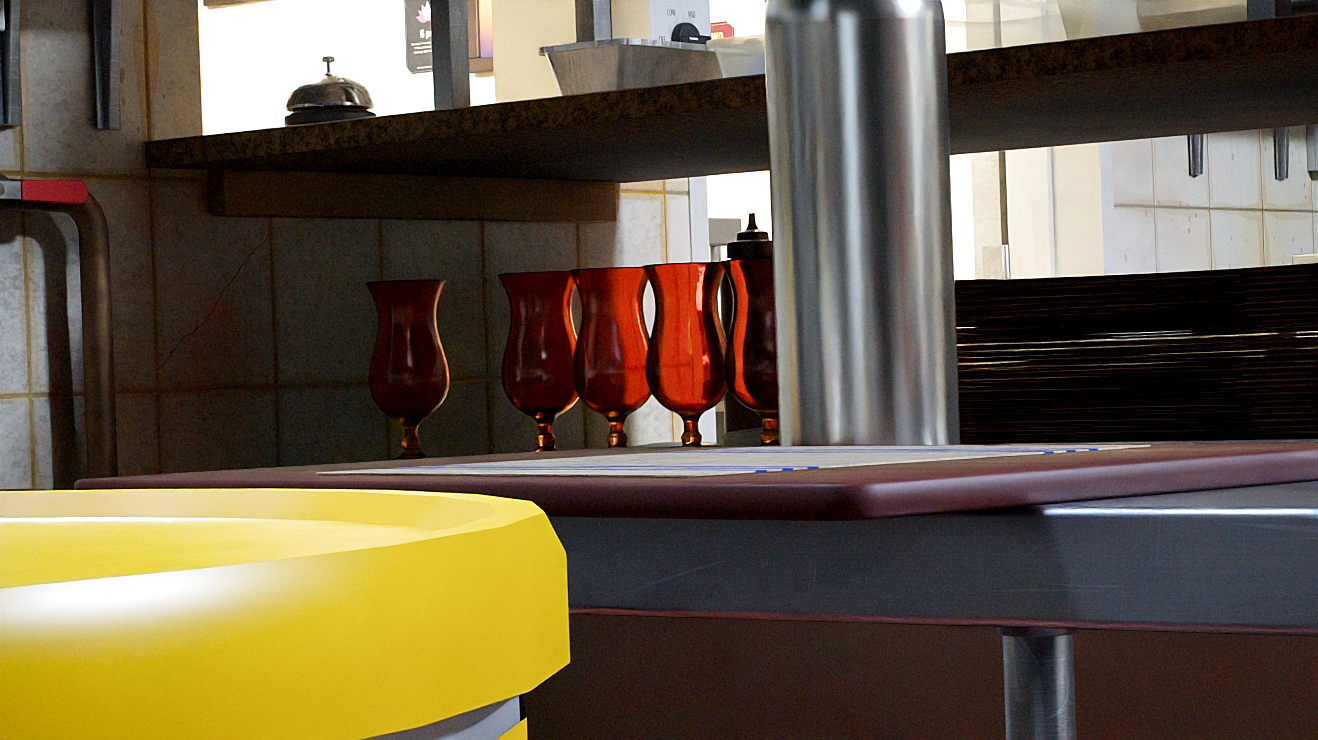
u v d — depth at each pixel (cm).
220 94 765.3
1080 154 433.5
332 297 319.3
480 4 708.2
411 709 15.6
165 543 20.7
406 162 305.8
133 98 299.8
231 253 308.9
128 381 298.5
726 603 111.4
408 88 724.9
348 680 15.2
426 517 21.6
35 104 290.7
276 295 313.4
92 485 128.8
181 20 304.7
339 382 320.0
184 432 303.6
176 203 303.6
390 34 728.1
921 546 106.0
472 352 334.9
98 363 288.5
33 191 279.7
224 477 126.0
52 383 291.5
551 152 299.2
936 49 144.5
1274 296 238.4
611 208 348.7
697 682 268.8
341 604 15.1
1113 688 242.5
